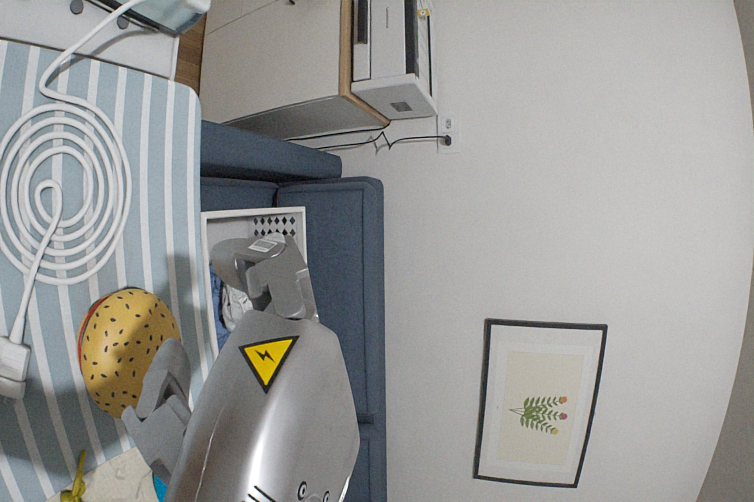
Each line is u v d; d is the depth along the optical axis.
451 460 1.382
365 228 1.110
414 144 1.308
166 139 0.317
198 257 0.375
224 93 1.131
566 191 1.119
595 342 1.106
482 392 1.285
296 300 0.118
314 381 0.098
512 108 1.158
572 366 1.146
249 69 1.078
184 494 0.069
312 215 1.114
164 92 0.305
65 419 0.197
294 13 0.991
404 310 1.393
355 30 0.932
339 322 1.142
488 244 1.245
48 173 0.189
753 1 0.591
